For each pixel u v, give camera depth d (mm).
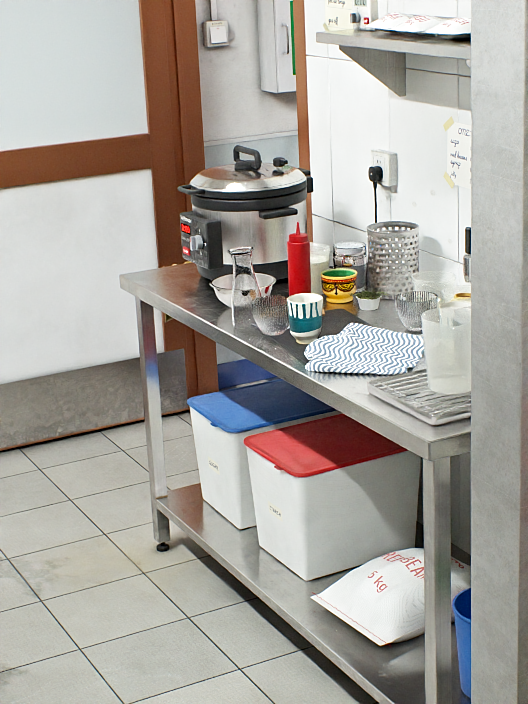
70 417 4827
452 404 2584
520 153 1560
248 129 5066
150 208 4783
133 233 4777
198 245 3515
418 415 2563
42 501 4331
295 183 3513
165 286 3587
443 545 2575
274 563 3465
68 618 3593
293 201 3518
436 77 3280
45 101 4516
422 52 2923
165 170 4760
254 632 3477
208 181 3511
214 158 5027
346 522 3359
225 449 3602
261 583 3365
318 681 3242
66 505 4292
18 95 4469
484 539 1772
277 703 3159
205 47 4904
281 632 3471
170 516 3806
